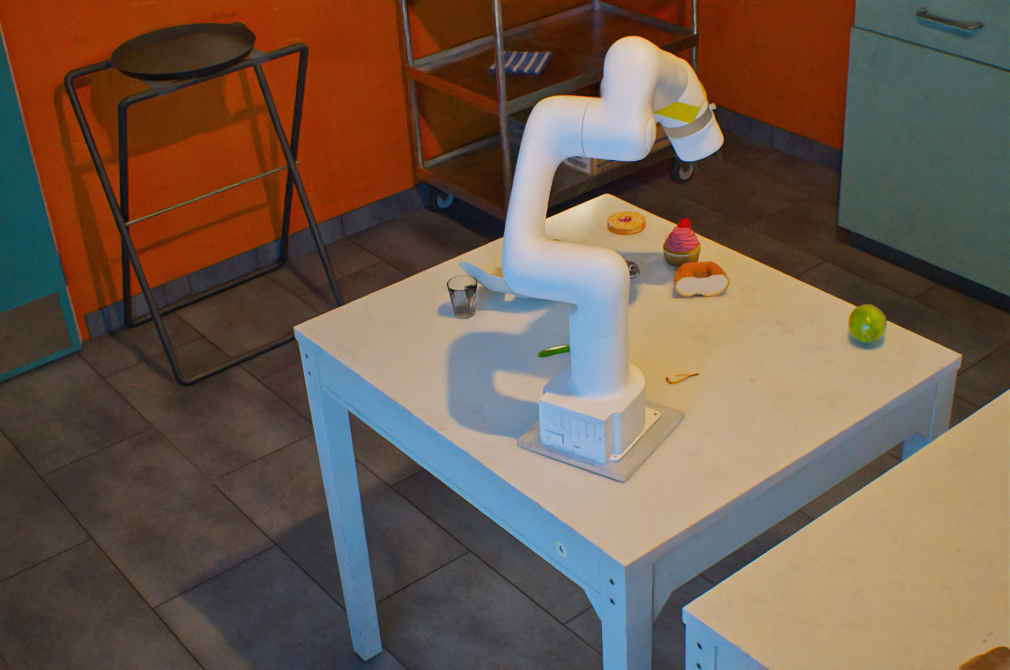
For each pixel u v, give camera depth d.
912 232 3.587
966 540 1.678
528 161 1.805
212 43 3.388
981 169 3.332
